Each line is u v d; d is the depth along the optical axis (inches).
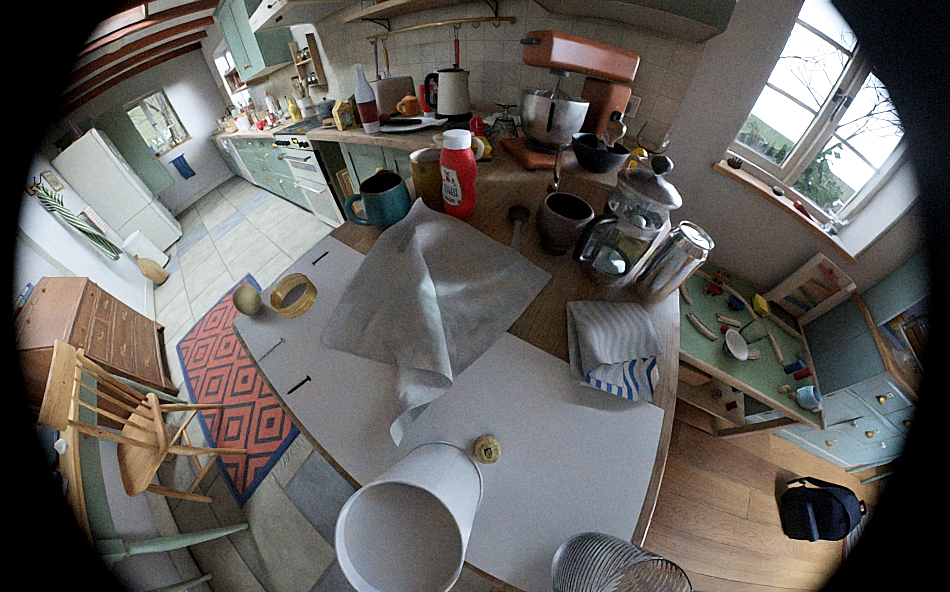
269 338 10.29
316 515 26.63
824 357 18.91
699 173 26.85
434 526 3.01
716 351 23.29
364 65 41.66
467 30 28.34
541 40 13.09
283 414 36.67
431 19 28.57
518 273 13.25
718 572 15.93
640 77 22.47
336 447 7.54
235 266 62.53
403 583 2.33
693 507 25.19
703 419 35.25
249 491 26.45
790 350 21.82
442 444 7.78
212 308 51.29
